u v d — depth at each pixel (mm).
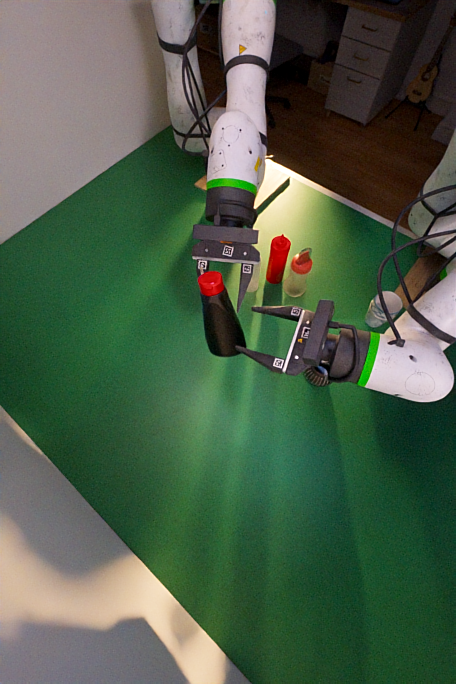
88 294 1043
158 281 1060
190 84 821
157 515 765
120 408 879
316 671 641
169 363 933
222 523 756
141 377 916
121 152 1312
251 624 675
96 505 777
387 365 526
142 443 838
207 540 741
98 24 987
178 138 1056
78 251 1121
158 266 1086
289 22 2948
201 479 798
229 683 573
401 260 1077
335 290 1031
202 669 545
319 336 539
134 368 928
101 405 883
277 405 874
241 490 785
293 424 851
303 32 2933
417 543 731
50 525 564
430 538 735
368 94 2365
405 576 705
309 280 1050
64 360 944
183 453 825
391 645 656
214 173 596
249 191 608
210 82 2992
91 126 1153
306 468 804
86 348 959
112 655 414
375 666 643
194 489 788
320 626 671
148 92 1251
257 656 653
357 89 2388
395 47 2113
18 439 782
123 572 621
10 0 807
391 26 2016
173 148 1354
